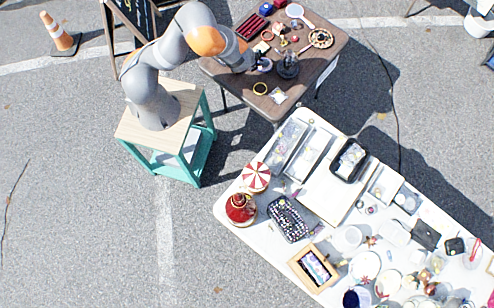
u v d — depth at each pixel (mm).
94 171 2703
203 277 2421
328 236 1744
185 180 2510
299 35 2150
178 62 1473
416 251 1666
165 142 1918
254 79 2061
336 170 1806
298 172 1863
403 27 3028
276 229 1782
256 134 2746
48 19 2732
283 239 1765
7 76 3047
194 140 2481
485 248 1686
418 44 2965
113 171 2697
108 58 3037
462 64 2888
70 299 2392
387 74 2874
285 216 1700
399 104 2781
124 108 2867
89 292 2407
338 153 1803
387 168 1820
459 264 1671
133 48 3057
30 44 3152
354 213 1790
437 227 1735
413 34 3001
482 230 2419
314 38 2134
